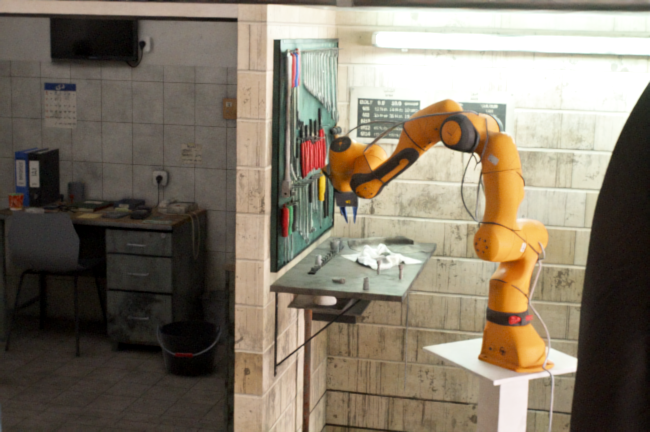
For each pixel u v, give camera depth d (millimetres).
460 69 3973
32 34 6562
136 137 6512
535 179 3978
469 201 4045
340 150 3284
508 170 2970
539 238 3020
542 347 2981
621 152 1182
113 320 6089
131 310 6055
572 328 4036
